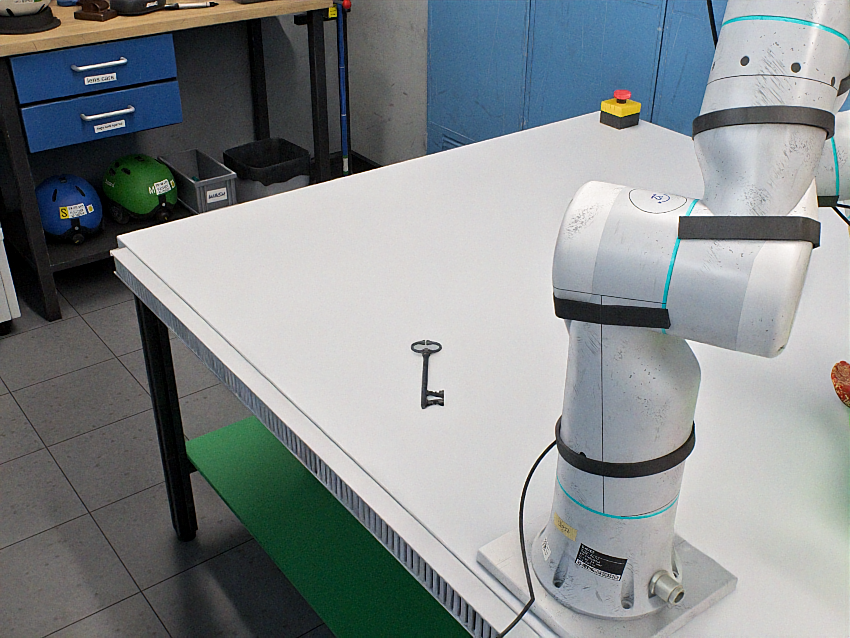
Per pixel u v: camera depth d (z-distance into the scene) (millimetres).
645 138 2235
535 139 2223
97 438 2422
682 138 2237
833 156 1043
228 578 2011
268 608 1941
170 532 2129
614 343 824
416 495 1140
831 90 764
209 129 3538
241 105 3578
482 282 1609
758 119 753
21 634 1878
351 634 1591
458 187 1968
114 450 2380
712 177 786
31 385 2624
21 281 3145
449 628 1604
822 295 1579
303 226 1797
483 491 1148
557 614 960
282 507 1861
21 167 2672
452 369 1378
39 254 2809
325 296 1563
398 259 1681
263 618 1918
